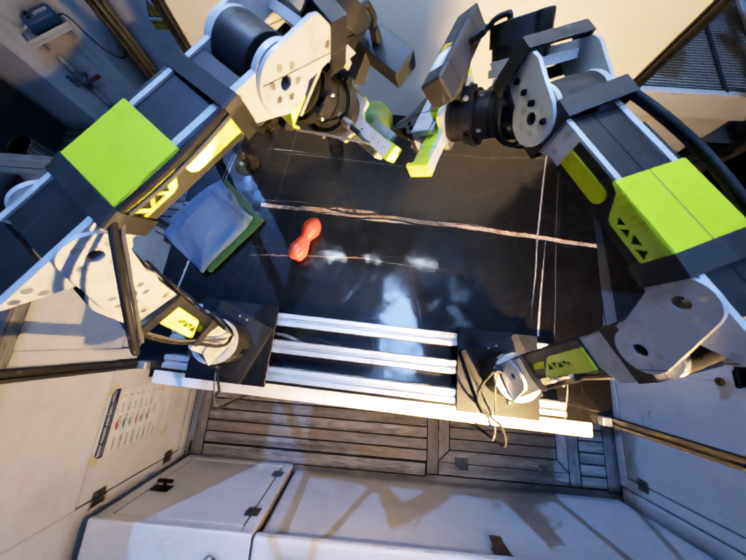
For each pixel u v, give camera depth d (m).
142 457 1.008
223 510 0.877
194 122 0.200
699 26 0.517
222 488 0.998
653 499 1.081
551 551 0.846
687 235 0.196
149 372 1.009
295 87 0.237
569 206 0.744
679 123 0.222
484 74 0.670
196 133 0.191
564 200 0.748
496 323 0.667
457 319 0.669
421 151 0.366
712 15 0.503
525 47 0.248
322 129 0.342
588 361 0.300
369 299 0.681
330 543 0.774
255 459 1.244
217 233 0.698
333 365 0.643
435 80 0.277
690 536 0.954
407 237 0.722
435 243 0.718
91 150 0.198
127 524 0.780
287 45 0.206
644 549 0.891
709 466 0.919
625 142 0.232
